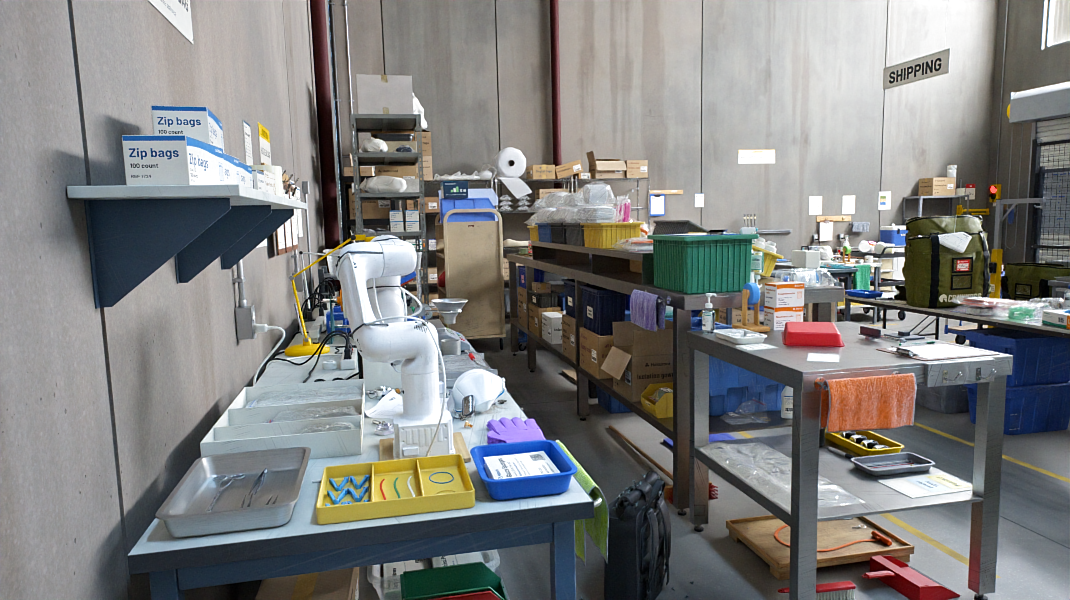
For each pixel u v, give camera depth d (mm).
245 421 1765
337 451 1550
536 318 6137
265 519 1186
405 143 5870
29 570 894
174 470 1514
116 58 1298
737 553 2962
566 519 1267
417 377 1505
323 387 2032
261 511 1180
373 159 6023
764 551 2826
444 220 7348
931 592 2557
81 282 1091
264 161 2983
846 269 6720
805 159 10873
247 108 2658
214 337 1937
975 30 11261
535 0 9708
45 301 971
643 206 10388
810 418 2310
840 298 3294
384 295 1643
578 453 4259
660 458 4137
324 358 2688
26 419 904
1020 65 10978
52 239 1002
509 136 9841
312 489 1365
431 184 9485
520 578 2798
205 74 2000
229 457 1447
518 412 1870
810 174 10921
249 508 1168
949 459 4015
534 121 9894
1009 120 10705
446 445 1496
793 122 10758
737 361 2679
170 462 1489
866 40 10868
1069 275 5906
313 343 2853
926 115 11245
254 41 2916
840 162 11010
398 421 1507
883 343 2714
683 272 3185
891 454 2874
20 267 909
